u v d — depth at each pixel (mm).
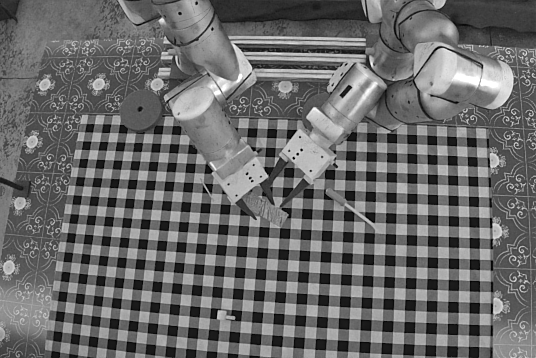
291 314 1396
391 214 1440
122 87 1652
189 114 986
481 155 1456
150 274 1470
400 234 1422
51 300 1481
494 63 871
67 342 1441
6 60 2723
